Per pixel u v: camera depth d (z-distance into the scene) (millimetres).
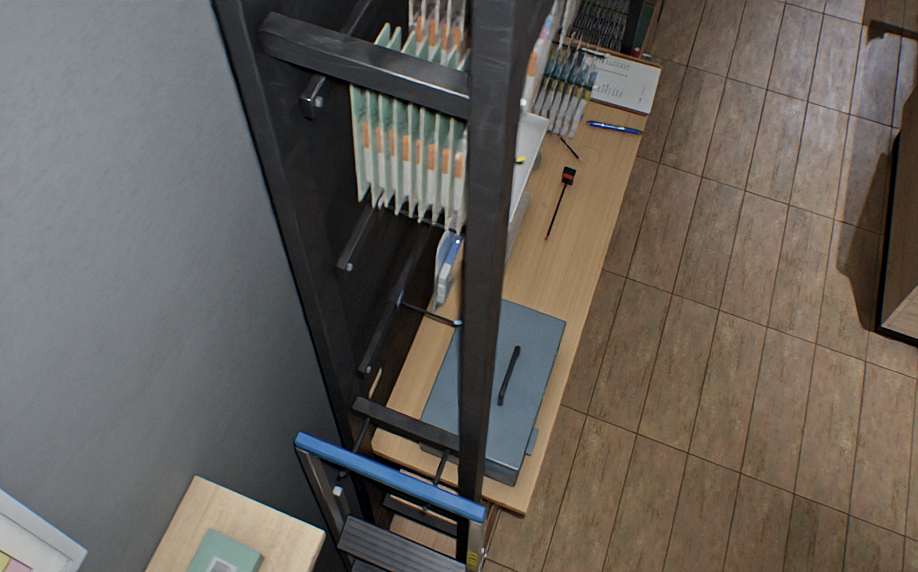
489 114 613
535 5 627
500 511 2399
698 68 3291
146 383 893
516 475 1458
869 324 2729
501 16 535
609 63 2038
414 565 1607
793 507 2419
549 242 1778
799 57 3331
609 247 2860
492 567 2320
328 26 825
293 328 1282
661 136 3112
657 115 3164
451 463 1530
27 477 738
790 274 2818
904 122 2983
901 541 2376
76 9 627
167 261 862
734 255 2853
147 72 735
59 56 624
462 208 889
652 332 2698
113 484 888
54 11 606
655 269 2818
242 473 1251
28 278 663
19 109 601
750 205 2960
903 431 2543
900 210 2738
